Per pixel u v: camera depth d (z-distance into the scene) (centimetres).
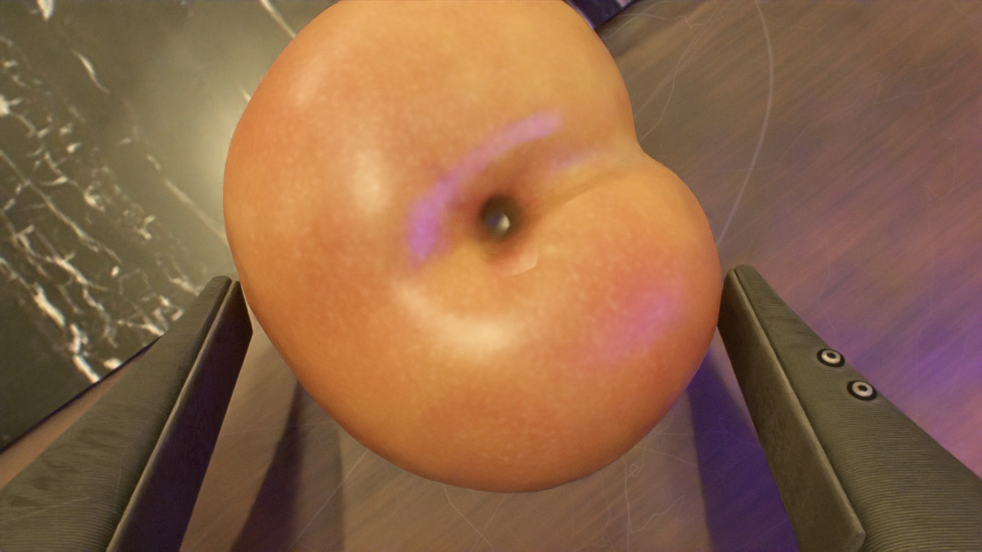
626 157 11.8
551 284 10.2
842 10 18.8
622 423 10.8
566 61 11.1
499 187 10.9
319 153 10.1
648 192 11.0
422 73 10.4
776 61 18.6
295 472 16.9
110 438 9.5
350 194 10.0
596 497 17.5
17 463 16.4
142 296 16.6
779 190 18.4
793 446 9.9
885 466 8.9
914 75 18.9
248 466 16.8
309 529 16.9
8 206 16.4
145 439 9.6
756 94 18.5
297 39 11.2
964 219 18.8
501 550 17.2
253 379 17.0
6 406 16.2
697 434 17.8
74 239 16.5
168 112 16.9
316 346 10.9
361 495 17.0
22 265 16.4
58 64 16.7
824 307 18.3
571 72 11.1
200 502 16.7
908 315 18.5
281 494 16.9
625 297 10.3
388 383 10.3
